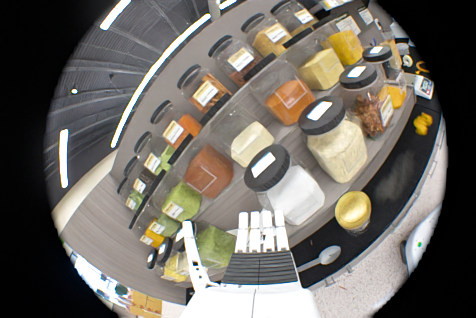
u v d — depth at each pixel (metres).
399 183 0.186
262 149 0.310
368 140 0.274
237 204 0.391
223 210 0.394
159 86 0.441
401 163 0.201
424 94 0.140
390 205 0.184
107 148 5.238
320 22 0.233
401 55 0.260
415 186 0.143
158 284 0.361
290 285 0.085
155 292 0.314
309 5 0.286
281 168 0.228
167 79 0.437
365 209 0.169
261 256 0.137
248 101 0.400
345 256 0.203
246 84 0.377
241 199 0.384
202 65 0.440
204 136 0.425
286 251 0.140
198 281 0.098
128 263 0.330
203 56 0.425
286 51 0.343
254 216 0.220
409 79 0.198
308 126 0.237
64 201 1.673
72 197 2.145
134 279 0.292
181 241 0.302
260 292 0.055
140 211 0.382
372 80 0.172
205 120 0.304
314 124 0.227
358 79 0.192
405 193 0.161
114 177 0.558
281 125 0.380
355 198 0.197
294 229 0.300
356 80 0.196
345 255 0.204
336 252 0.224
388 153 0.244
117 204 0.489
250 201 0.393
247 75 0.289
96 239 0.269
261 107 0.414
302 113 0.280
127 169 0.443
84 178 3.129
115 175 0.557
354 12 0.320
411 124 0.197
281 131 0.359
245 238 0.188
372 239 0.178
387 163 0.240
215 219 0.407
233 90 0.502
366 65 0.189
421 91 0.150
